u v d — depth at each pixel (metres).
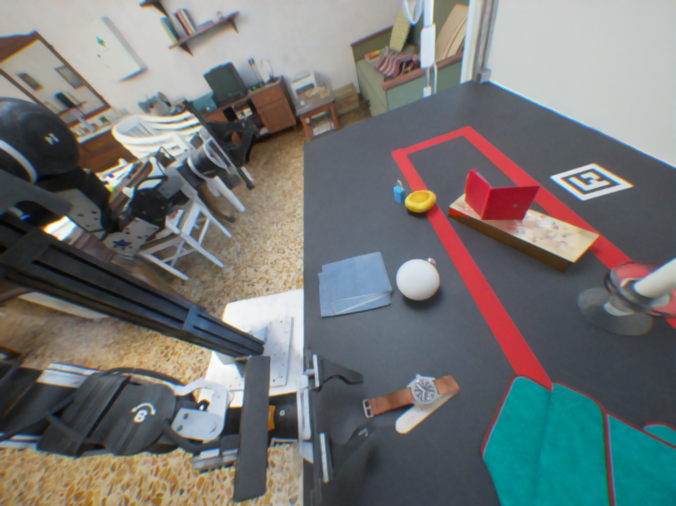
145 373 0.286
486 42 0.829
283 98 2.782
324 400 0.385
